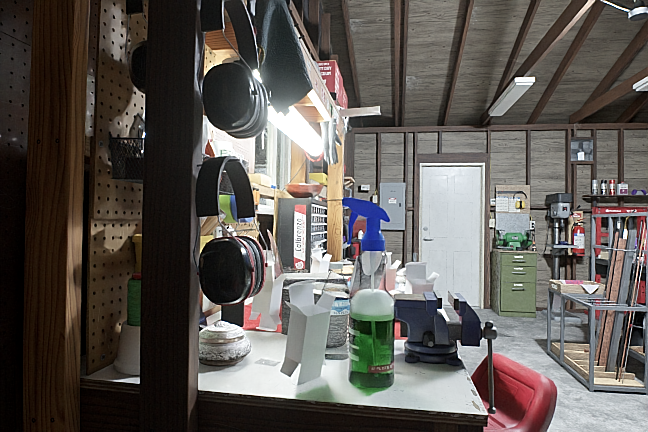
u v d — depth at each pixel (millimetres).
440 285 6159
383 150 6318
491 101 5737
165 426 682
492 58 4901
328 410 675
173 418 680
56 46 730
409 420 656
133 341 782
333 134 1973
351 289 963
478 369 1891
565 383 3137
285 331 1070
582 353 3514
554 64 4920
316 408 678
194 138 688
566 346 3791
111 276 832
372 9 4312
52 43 731
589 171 5825
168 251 686
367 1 4215
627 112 5641
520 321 5186
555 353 3711
